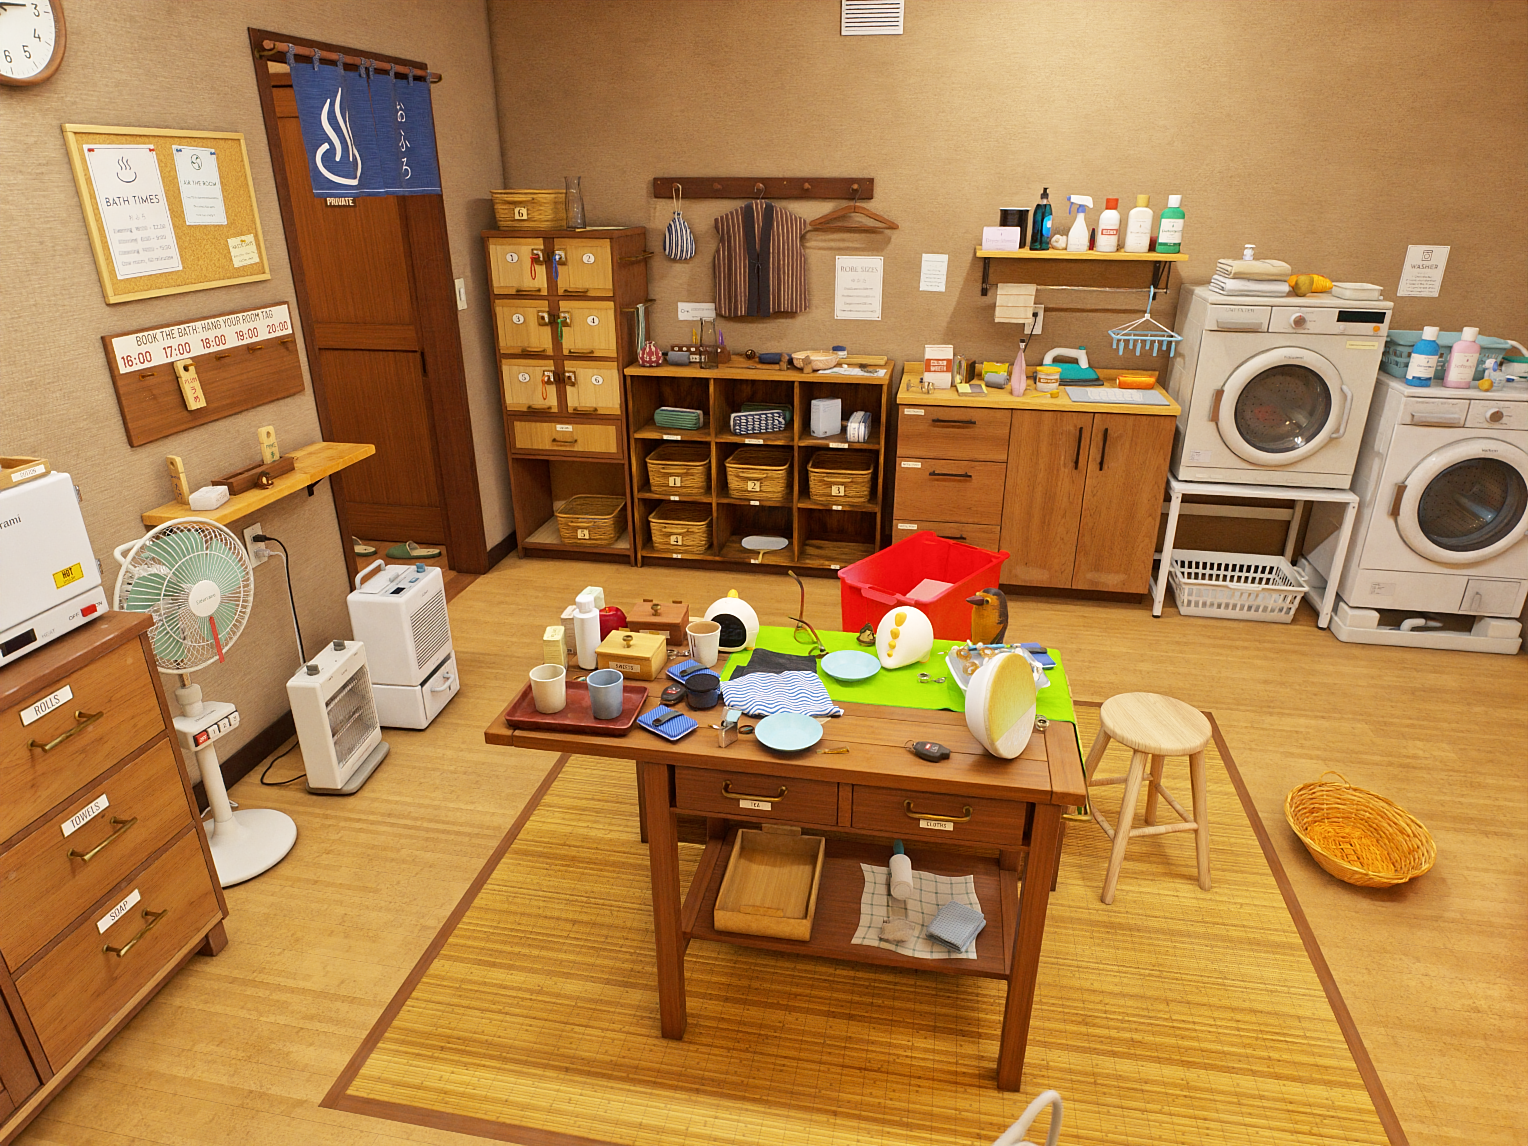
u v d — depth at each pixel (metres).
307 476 2.677
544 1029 1.967
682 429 4.123
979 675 1.573
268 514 2.830
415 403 4.294
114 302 2.229
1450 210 3.556
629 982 2.084
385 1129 1.755
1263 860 2.459
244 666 2.774
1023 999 1.740
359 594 2.867
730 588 4.083
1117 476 3.684
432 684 3.049
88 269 2.170
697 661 1.898
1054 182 3.764
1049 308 3.950
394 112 3.210
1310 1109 1.794
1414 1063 1.884
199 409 2.513
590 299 3.864
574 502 4.665
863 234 3.967
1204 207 3.703
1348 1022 1.979
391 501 4.514
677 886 1.815
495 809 2.655
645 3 3.774
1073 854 2.481
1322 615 3.691
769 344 4.215
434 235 3.662
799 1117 1.783
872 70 3.724
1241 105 3.548
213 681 2.655
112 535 2.290
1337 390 3.373
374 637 2.898
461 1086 1.841
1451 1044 1.925
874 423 4.228
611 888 2.361
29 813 1.650
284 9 2.732
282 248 2.804
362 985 2.071
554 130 4.024
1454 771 2.823
